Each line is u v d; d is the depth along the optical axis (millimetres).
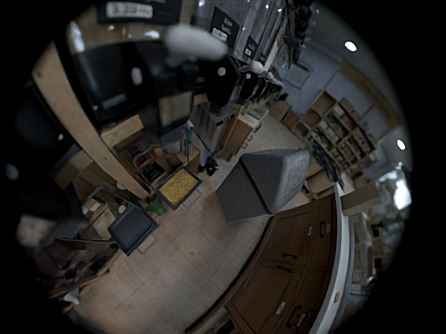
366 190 190
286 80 2068
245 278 578
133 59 67
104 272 402
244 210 656
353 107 905
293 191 452
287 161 334
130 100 131
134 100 129
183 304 475
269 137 2016
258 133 1975
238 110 784
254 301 338
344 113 1259
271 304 253
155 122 134
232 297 469
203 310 463
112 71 73
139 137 670
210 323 324
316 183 1181
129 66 78
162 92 98
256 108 1188
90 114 166
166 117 136
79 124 89
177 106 138
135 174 525
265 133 2063
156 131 151
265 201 466
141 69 74
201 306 486
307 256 340
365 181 2125
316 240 363
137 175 479
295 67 1617
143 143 649
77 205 102
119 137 181
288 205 1217
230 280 665
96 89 73
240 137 1010
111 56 56
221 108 291
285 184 371
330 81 1144
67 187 111
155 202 472
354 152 1284
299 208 704
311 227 461
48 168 52
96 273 318
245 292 451
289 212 798
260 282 451
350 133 1229
